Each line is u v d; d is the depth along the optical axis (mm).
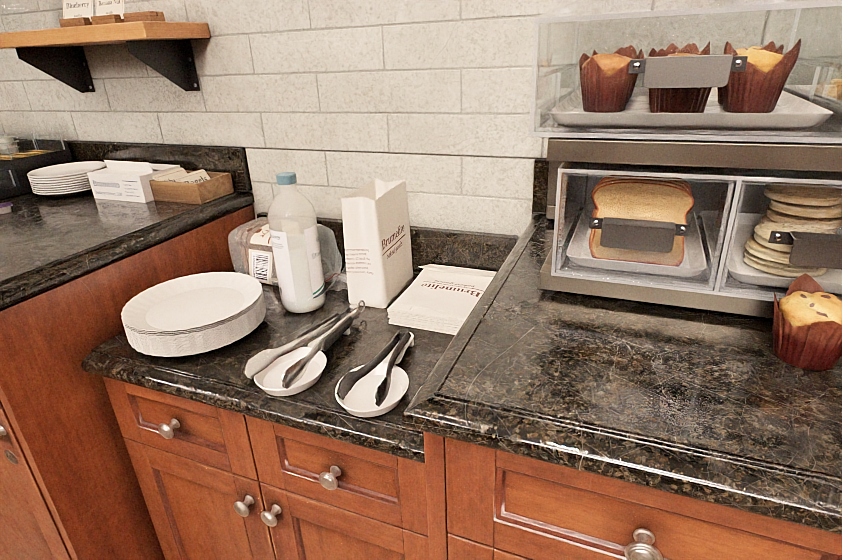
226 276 998
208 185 1146
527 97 912
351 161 1097
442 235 1058
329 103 1064
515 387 489
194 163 1250
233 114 1166
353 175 1109
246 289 957
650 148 549
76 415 898
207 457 876
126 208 1132
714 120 525
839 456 394
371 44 983
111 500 984
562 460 432
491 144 969
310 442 756
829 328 464
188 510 986
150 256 999
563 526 509
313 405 720
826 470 382
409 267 1073
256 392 757
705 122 530
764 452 401
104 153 1355
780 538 416
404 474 705
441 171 1028
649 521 467
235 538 960
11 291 777
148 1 1138
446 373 515
